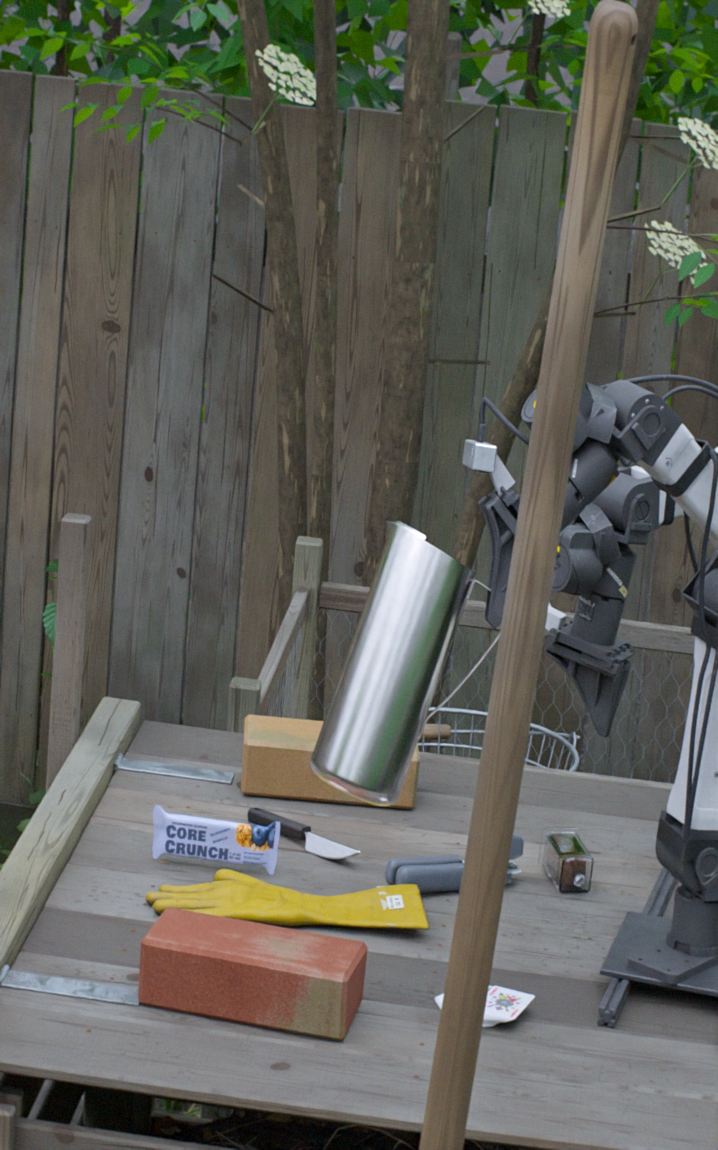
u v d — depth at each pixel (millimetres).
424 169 5549
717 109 7169
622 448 3184
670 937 3404
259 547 6151
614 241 5947
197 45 15198
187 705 6238
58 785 3761
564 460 2113
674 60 6929
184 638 6211
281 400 5708
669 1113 3059
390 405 5630
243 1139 4067
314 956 3176
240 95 6161
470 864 2188
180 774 3920
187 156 6001
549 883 3679
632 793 4041
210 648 6207
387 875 3588
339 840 3751
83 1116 4176
